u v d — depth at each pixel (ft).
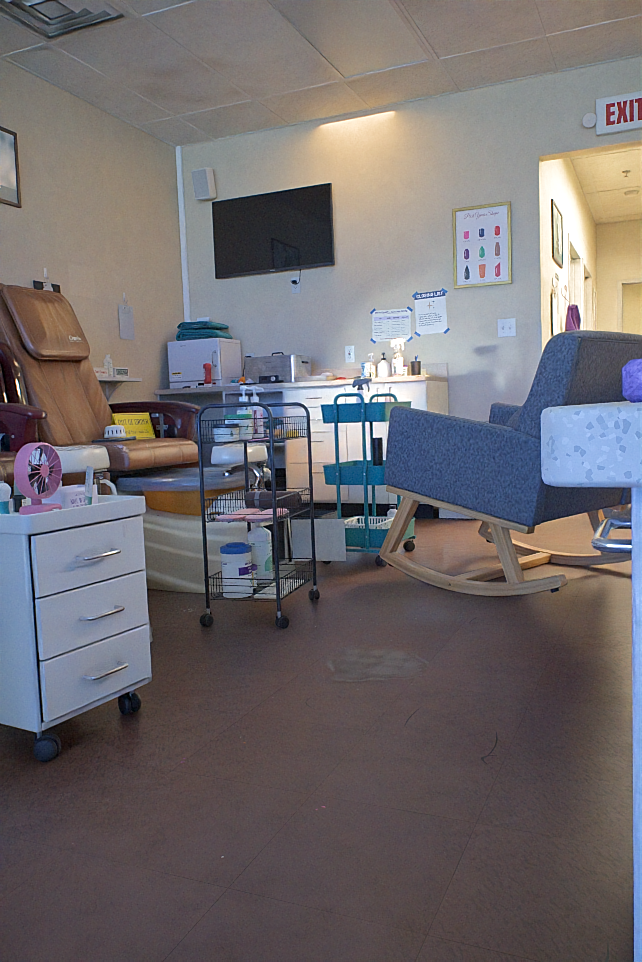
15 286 12.325
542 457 0.925
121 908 3.734
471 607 9.060
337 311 18.414
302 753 5.354
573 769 4.970
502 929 3.480
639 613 0.937
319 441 16.916
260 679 6.879
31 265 15.168
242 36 14.031
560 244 19.492
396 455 10.309
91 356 16.753
